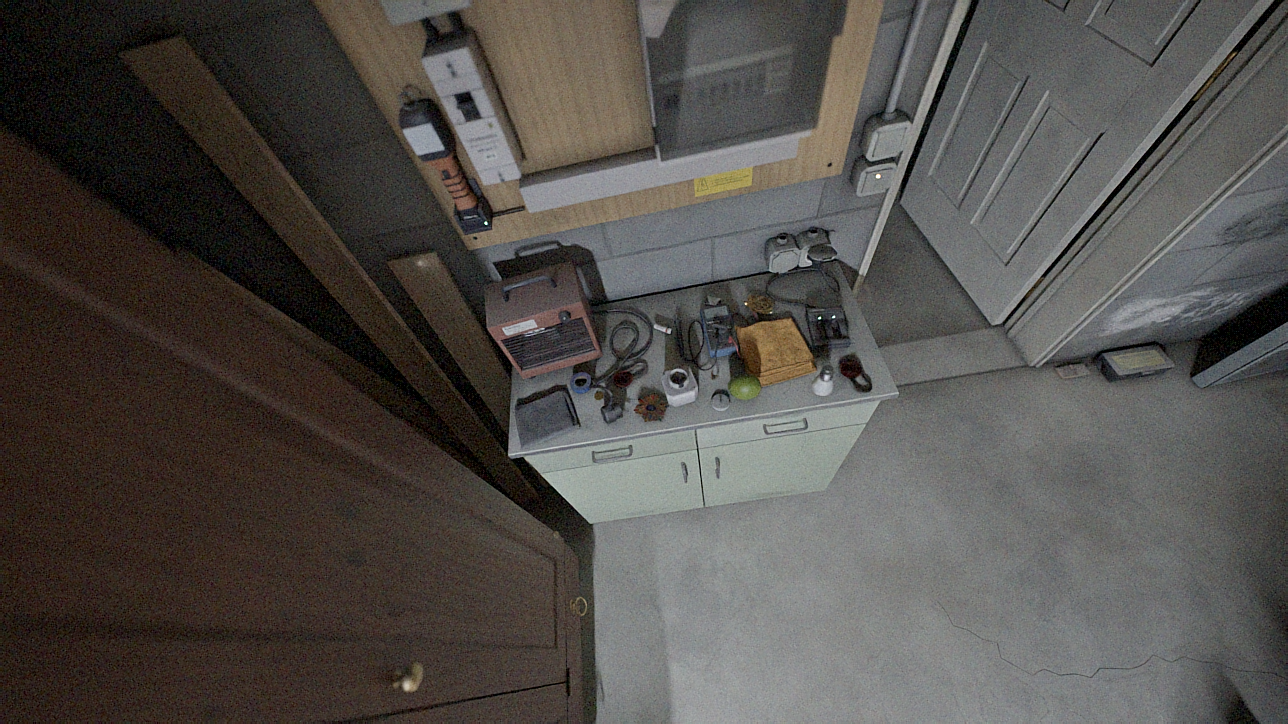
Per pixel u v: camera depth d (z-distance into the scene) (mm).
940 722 1354
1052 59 1441
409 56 725
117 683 345
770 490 1605
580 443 1072
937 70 826
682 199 999
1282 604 1359
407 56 725
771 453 1302
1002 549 1547
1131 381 1751
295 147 846
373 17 679
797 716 1417
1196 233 1273
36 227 343
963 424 1776
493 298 1027
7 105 746
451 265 1119
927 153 2096
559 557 1442
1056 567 1497
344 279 1017
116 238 394
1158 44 1178
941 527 1611
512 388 1181
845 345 1069
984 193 1828
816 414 1108
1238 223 1255
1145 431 1656
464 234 962
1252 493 1508
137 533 374
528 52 736
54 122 774
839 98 845
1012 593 1482
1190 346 1780
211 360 458
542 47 732
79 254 366
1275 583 1385
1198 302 1568
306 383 570
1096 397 1743
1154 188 1286
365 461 662
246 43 706
